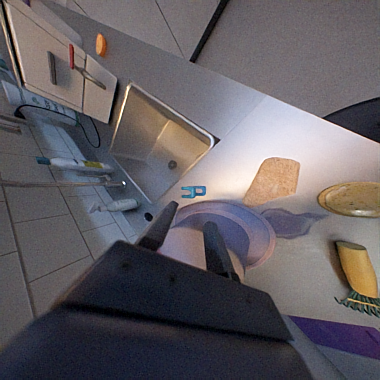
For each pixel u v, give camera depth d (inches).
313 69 24.93
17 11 7.85
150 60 10.60
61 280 8.98
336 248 6.28
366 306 6.12
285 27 25.86
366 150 5.04
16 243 9.10
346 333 15.87
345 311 6.65
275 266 8.32
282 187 6.62
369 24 20.32
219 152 8.82
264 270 8.85
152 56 10.37
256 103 6.87
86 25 15.29
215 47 34.44
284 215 7.31
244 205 8.37
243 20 29.58
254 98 6.87
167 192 13.40
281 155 6.74
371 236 5.50
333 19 22.22
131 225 16.26
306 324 18.53
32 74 10.25
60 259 9.82
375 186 4.91
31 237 9.83
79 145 23.62
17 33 8.45
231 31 31.46
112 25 23.79
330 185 5.89
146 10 24.25
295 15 24.70
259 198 7.41
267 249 8.22
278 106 6.35
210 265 3.37
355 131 18.38
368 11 20.11
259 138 7.17
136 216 17.96
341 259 5.90
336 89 23.81
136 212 18.60
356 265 5.39
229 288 1.98
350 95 23.01
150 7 24.17
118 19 23.53
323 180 5.99
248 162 7.82
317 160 5.95
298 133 6.13
